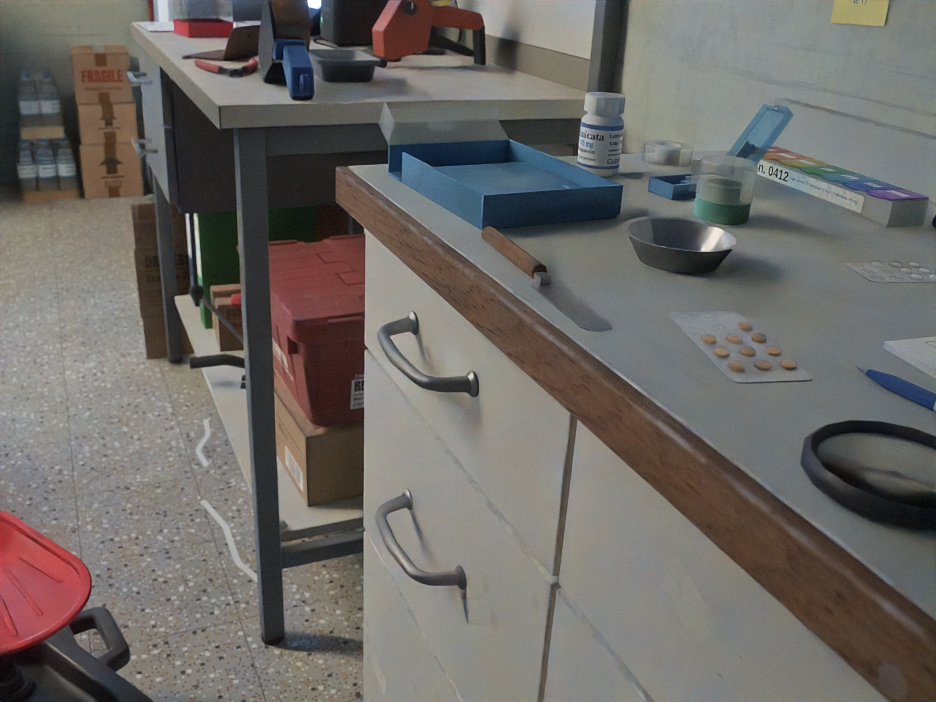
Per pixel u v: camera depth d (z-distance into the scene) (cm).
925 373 50.1
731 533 39.1
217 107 116.6
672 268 63.5
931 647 29.9
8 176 418.2
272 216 221.2
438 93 133.6
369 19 184.3
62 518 184.0
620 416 46.2
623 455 46.4
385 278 87.2
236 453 174.5
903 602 31.7
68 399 230.5
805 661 40.1
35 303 287.5
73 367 247.3
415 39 157.6
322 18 191.3
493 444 68.7
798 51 104.0
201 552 176.7
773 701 42.4
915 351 51.8
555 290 58.7
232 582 169.1
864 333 55.1
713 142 119.9
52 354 254.0
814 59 102.0
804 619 35.5
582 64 142.6
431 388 70.0
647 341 52.1
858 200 80.6
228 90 127.1
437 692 88.5
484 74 156.2
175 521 185.5
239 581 169.5
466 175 81.3
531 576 65.4
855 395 47.0
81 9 403.1
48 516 184.3
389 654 102.6
